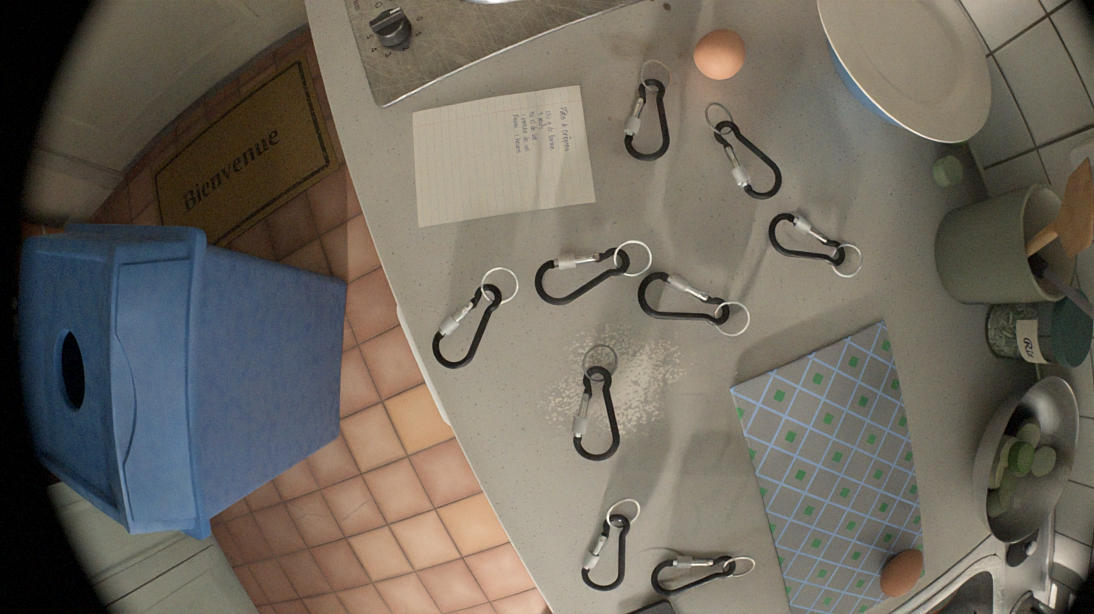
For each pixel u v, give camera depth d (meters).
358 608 1.294
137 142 1.260
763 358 0.431
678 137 0.438
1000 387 0.429
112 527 0.818
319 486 1.311
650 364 0.430
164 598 0.871
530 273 0.434
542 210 0.436
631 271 0.434
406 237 0.435
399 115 0.439
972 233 0.369
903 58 0.354
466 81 0.440
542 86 0.440
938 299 0.433
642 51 0.442
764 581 0.422
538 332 0.432
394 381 1.324
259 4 1.119
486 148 0.436
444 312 0.432
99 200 1.317
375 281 1.334
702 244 0.435
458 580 1.301
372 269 1.336
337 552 1.302
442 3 0.440
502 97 0.438
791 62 0.442
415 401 1.322
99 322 0.505
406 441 1.318
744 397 0.426
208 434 0.694
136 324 0.522
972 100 0.345
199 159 1.344
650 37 0.442
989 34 0.331
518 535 0.425
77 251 0.496
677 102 0.440
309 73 1.353
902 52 0.355
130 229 0.634
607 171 0.437
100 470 0.501
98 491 0.496
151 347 0.553
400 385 1.324
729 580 0.423
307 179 1.340
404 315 0.432
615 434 0.415
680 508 0.426
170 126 1.325
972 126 0.342
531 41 0.442
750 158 0.438
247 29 1.185
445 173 0.436
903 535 0.420
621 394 0.429
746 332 0.432
